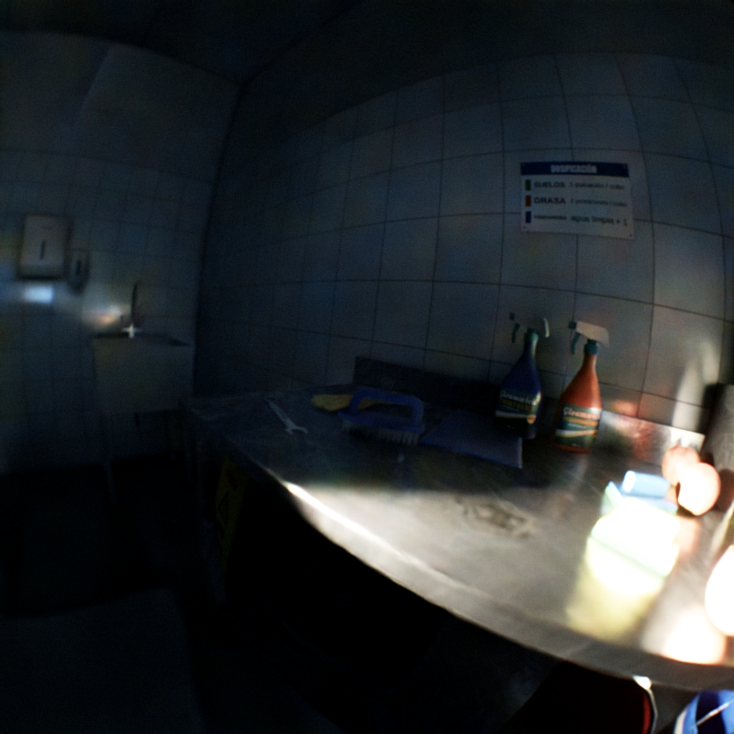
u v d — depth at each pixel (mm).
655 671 85
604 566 208
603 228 531
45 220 1034
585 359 531
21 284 1082
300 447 474
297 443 488
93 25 644
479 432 635
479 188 737
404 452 500
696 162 313
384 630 706
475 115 701
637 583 172
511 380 636
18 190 892
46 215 1093
